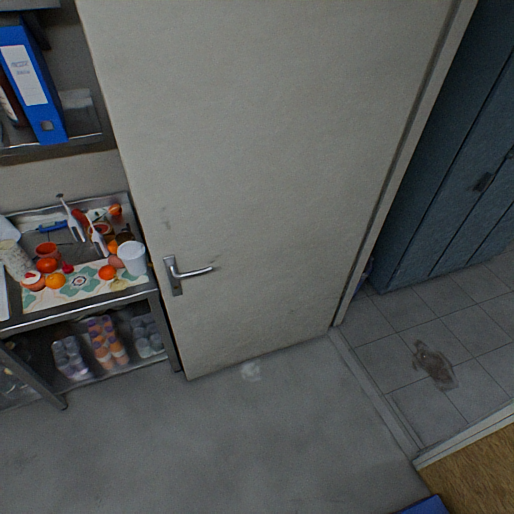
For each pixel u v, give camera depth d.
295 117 0.969
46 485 1.639
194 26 0.724
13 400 1.692
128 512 1.584
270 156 1.036
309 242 1.420
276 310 1.738
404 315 2.319
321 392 1.968
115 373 1.796
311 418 1.875
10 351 1.406
